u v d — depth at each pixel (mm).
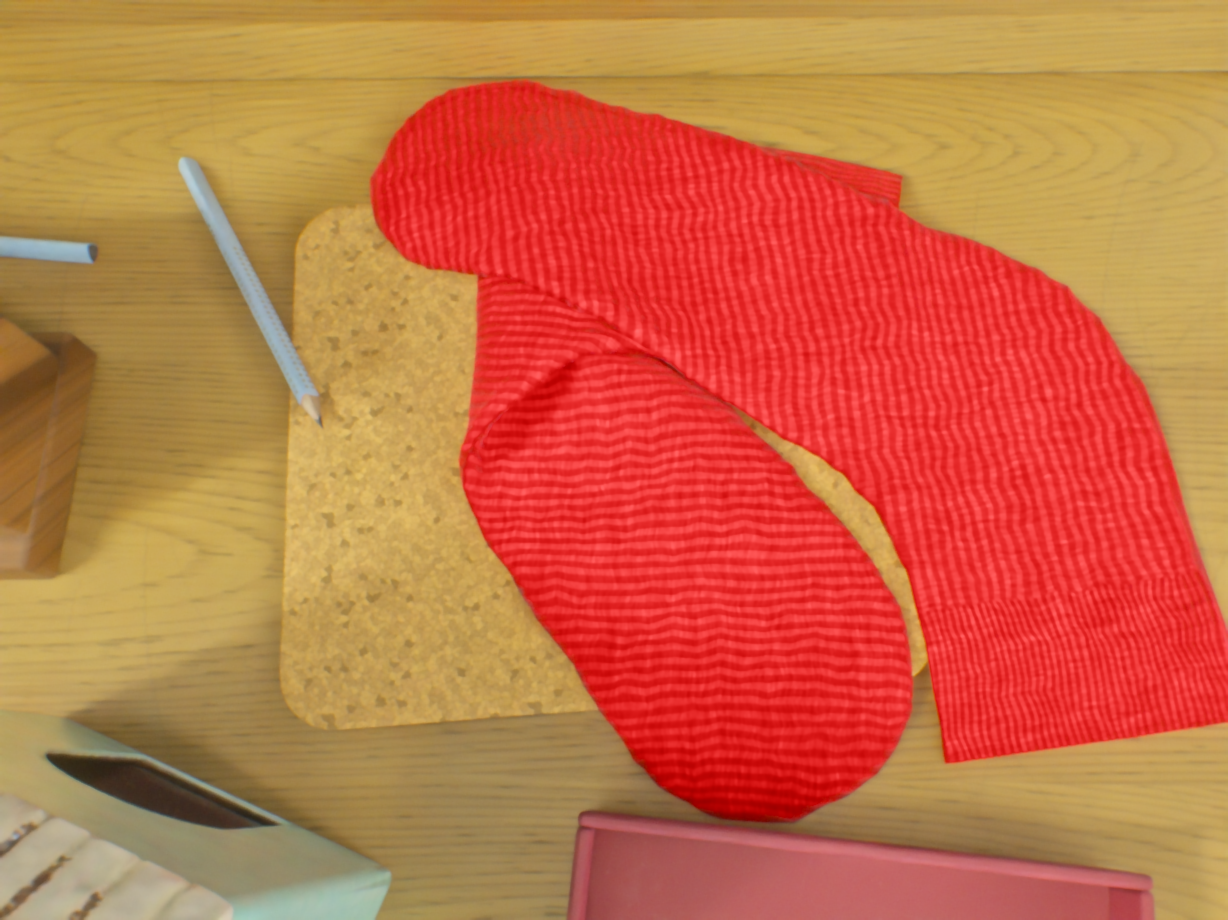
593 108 352
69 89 371
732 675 285
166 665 303
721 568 295
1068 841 278
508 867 281
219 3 333
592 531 300
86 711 299
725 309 317
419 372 325
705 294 319
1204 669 287
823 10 331
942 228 340
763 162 334
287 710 297
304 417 321
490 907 278
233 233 345
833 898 270
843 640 288
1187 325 326
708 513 297
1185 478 310
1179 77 356
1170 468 305
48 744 248
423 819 286
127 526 317
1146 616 292
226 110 366
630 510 300
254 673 301
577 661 290
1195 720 282
